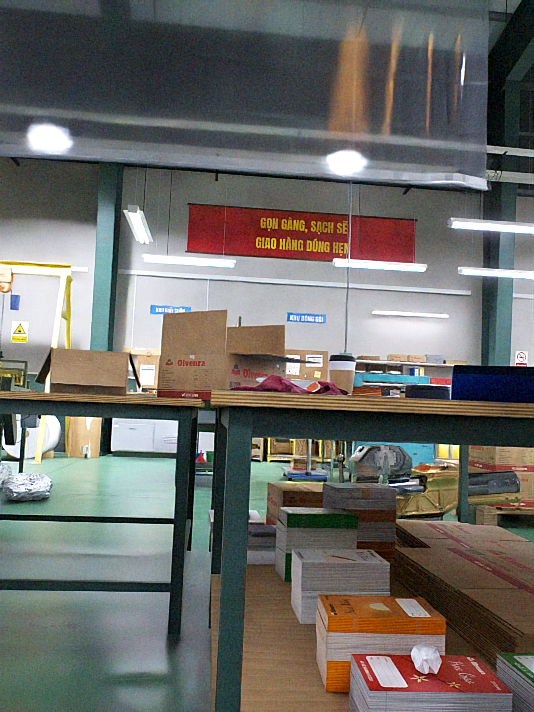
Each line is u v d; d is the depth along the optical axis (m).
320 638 1.383
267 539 2.446
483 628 1.514
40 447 7.773
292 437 1.063
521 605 1.574
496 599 1.618
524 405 1.067
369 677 1.114
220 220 10.041
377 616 1.314
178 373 2.662
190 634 2.089
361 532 2.419
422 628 1.306
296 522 2.124
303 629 1.649
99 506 4.629
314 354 10.028
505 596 1.649
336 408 1.035
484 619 1.515
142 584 2.089
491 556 2.126
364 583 1.725
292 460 7.194
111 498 5.050
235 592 1.027
